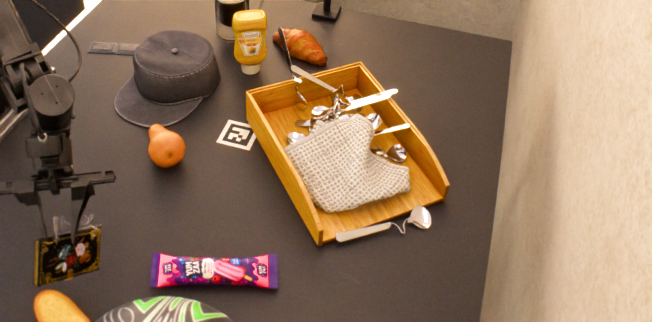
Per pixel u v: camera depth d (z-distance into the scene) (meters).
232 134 1.288
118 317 0.695
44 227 0.848
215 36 1.567
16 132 1.272
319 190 1.119
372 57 1.505
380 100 1.213
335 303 0.969
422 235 1.081
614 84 0.951
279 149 1.150
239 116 1.333
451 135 1.289
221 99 1.376
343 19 1.635
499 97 1.386
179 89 1.341
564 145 1.238
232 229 1.090
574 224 1.007
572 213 1.039
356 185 1.105
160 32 1.445
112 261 1.025
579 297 0.863
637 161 0.758
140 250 1.047
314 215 1.051
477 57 1.507
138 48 1.396
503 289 1.557
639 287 0.638
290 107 1.339
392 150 1.232
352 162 1.136
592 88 1.096
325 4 1.631
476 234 1.079
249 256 1.044
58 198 1.134
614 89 0.945
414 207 1.115
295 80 1.310
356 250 1.056
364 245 1.064
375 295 0.981
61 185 0.883
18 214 1.097
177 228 1.089
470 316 0.944
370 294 0.983
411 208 1.116
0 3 0.953
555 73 1.521
